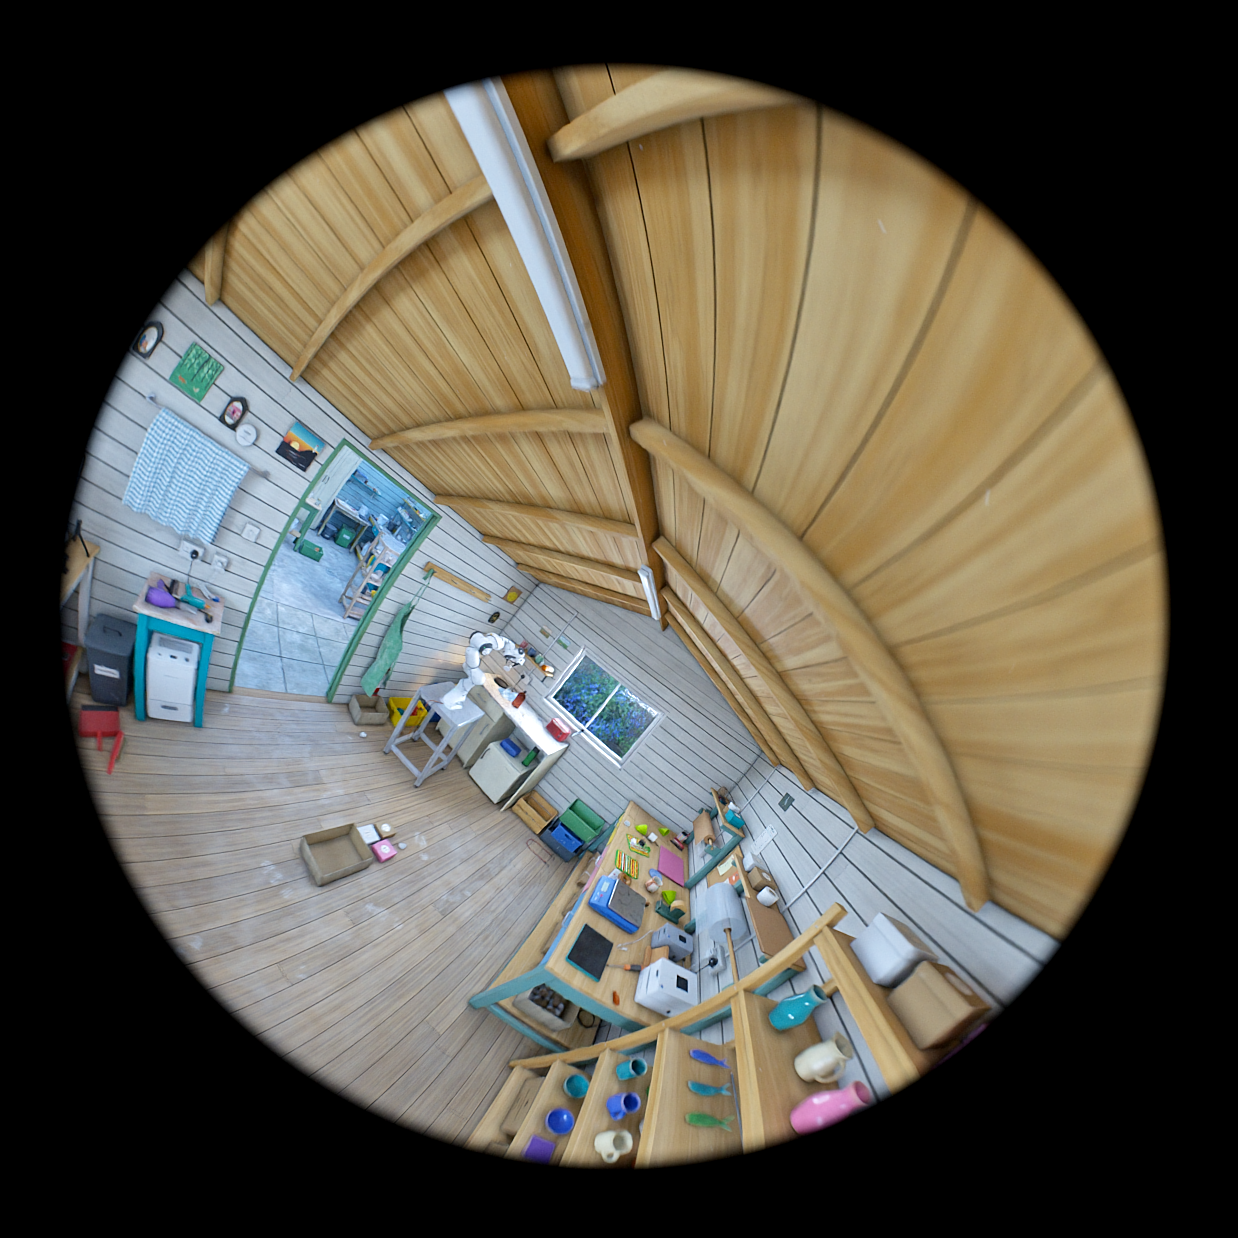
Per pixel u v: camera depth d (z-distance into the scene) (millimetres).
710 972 624
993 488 101
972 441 99
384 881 884
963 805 225
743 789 2132
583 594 3152
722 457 492
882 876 473
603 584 2431
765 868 993
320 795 1001
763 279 152
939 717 280
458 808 1904
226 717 679
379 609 1771
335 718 1596
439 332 448
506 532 1993
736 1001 285
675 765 2520
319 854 697
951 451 126
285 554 2296
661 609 2185
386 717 2036
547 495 1247
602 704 2875
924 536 212
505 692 2716
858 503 282
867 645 375
